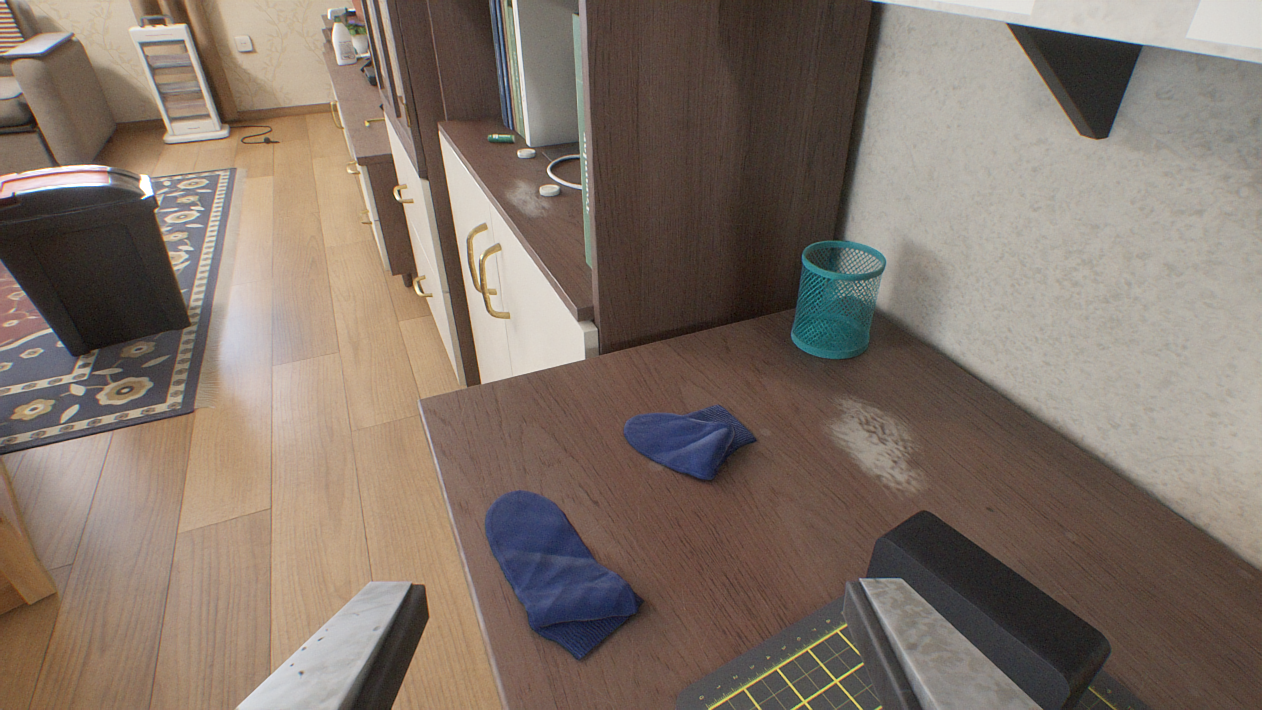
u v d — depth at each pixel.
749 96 0.690
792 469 0.573
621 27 0.603
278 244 2.801
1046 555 0.496
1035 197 0.598
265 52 4.258
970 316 0.695
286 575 1.420
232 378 2.011
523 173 1.140
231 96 4.238
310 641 0.088
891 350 0.723
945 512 0.532
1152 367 0.540
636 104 0.646
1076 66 0.477
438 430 0.617
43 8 3.748
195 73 3.914
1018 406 0.667
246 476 1.666
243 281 2.527
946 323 0.727
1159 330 0.529
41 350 2.137
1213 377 0.502
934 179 0.696
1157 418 0.546
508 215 0.987
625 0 0.593
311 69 4.403
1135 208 0.524
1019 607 0.362
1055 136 0.569
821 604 0.463
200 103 3.970
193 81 3.928
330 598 1.373
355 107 2.649
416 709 1.183
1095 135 0.524
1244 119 0.448
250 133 4.157
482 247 1.263
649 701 0.407
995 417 0.629
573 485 0.558
